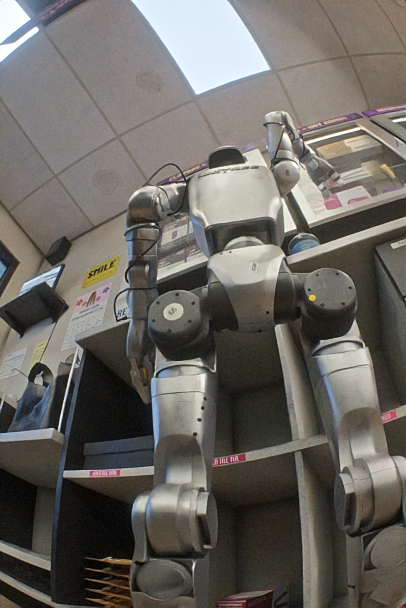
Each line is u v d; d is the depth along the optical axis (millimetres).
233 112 2042
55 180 2381
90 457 714
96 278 2090
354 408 378
